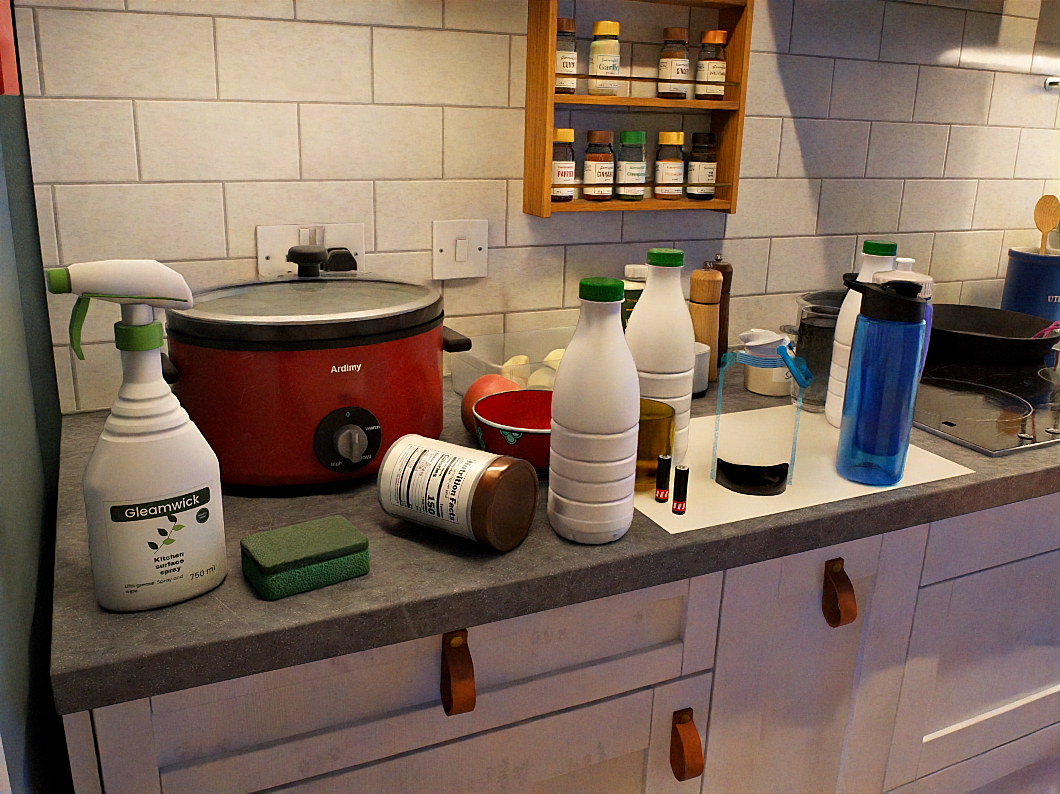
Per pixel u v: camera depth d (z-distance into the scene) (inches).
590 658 35.94
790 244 62.93
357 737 31.86
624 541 34.03
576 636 35.32
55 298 44.24
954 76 65.23
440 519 32.60
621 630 36.23
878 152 64.08
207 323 34.79
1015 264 68.43
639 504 37.19
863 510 37.63
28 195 42.80
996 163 69.49
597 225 56.04
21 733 27.03
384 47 47.69
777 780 43.18
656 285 39.36
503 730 34.63
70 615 27.93
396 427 38.05
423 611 29.77
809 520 36.42
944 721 47.95
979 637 47.18
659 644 37.21
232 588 29.86
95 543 27.45
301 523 31.81
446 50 49.13
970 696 48.36
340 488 37.97
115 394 46.68
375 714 32.34
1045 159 71.77
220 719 29.79
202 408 35.94
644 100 51.98
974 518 43.58
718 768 40.55
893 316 37.54
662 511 36.59
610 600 35.10
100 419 45.23
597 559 32.60
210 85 44.62
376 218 50.03
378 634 29.28
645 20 53.64
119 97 43.05
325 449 36.34
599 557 32.75
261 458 36.02
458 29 49.09
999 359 59.78
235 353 34.81
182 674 26.77
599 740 36.92
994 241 71.76
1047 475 42.63
